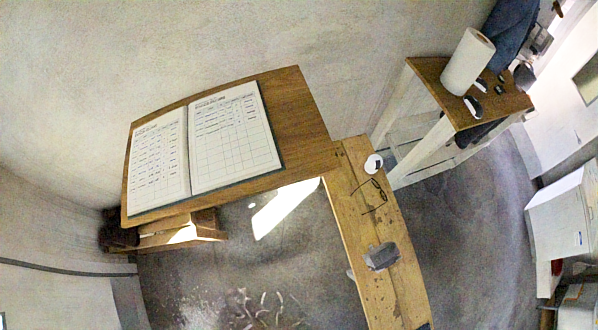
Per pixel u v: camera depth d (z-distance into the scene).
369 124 1.013
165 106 0.520
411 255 0.804
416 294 0.727
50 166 0.424
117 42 0.276
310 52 0.516
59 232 0.560
